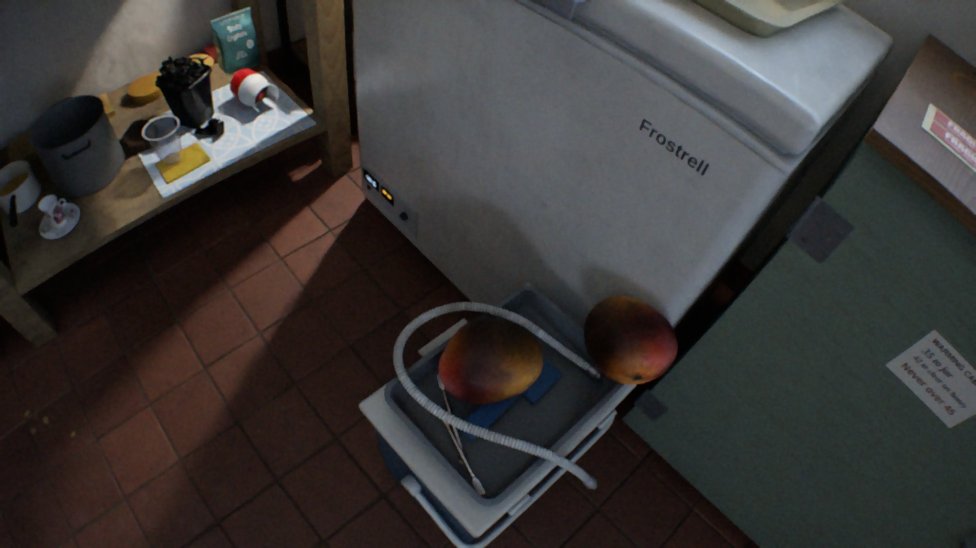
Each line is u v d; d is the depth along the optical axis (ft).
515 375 2.302
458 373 2.289
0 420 2.841
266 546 2.851
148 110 4.069
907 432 1.841
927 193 1.386
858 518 2.280
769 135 1.613
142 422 3.137
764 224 3.010
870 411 1.958
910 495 1.950
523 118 2.496
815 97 1.549
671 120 1.890
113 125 3.904
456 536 2.505
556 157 2.477
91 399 3.138
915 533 2.004
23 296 2.937
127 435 3.057
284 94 4.389
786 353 2.191
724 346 2.472
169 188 3.567
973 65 2.250
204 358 3.515
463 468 2.330
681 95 1.797
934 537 1.913
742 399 2.556
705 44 1.626
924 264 1.502
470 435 2.395
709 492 3.214
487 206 3.144
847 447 2.147
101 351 3.366
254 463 3.151
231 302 3.826
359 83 3.499
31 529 2.483
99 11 3.590
